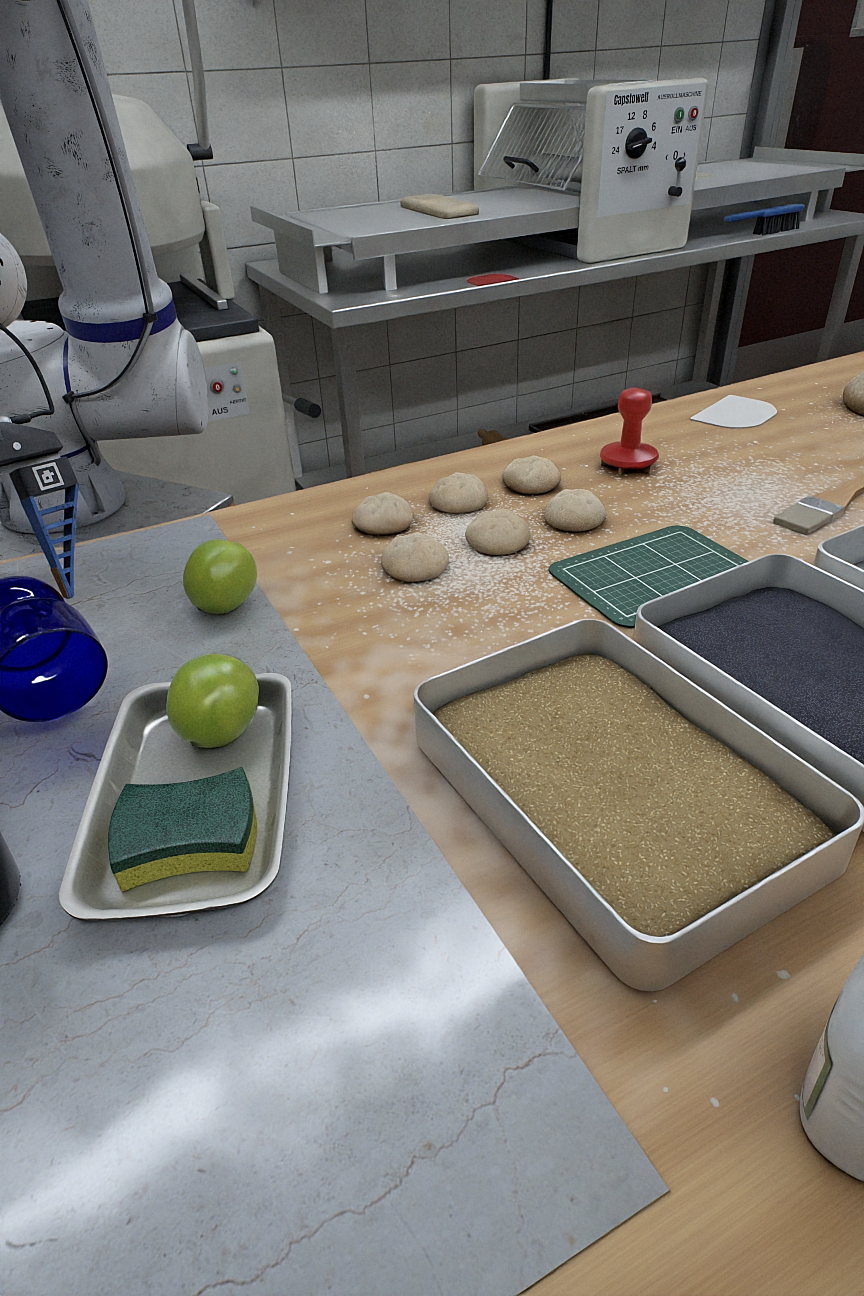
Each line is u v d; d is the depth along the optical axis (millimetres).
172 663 724
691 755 574
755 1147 393
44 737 650
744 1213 372
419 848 544
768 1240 364
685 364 3319
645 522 907
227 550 752
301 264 2069
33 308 1992
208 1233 372
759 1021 442
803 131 3002
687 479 991
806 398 1196
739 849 497
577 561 838
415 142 2418
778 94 2807
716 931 450
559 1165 388
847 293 2656
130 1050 441
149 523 1341
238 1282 357
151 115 1720
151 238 1714
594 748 584
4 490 1325
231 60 2116
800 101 2934
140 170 1651
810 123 2999
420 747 616
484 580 821
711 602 731
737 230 2456
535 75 2483
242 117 2188
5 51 963
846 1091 356
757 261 3202
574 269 2132
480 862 534
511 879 523
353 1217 375
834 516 889
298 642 745
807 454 1037
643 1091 415
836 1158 379
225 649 738
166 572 855
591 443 1095
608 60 2564
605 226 2127
